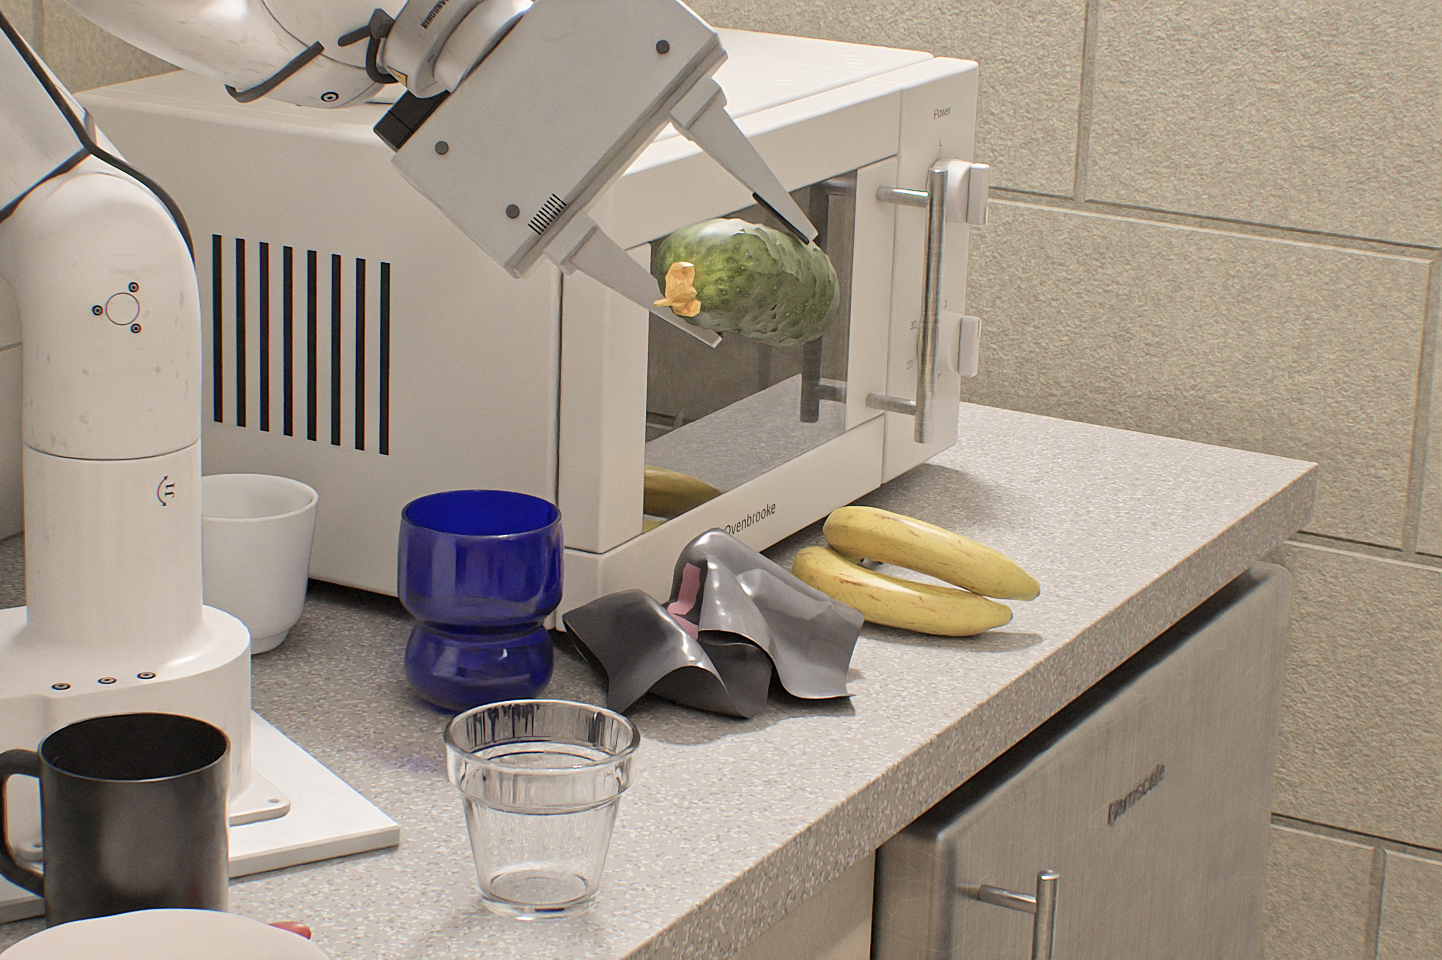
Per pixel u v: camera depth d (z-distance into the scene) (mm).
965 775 1722
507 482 1757
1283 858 2319
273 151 1782
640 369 1743
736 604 1701
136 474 1463
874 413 2016
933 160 2031
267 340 1813
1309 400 2231
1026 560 1961
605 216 1689
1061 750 1851
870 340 1993
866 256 1968
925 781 1675
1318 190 2194
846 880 1707
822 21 2344
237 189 1800
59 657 1485
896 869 1738
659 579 1801
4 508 1921
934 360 1974
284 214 1788
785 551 1961
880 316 2000
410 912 1446
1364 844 2286
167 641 1494
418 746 1637
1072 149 2273
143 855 1350
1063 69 2262
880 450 2033
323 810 1526
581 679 1738
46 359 1448
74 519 1466
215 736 1401
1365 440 2218
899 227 2004
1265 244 2220
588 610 1722
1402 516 2218
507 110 1435
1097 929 1947
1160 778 2003
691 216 1765
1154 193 2251
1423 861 2268
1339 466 2231
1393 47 2147
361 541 1814
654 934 1433
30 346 1454
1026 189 2297
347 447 1804
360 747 1633
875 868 1746
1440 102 2140
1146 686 1959
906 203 1957
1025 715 1785
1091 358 2302
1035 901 1750
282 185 1784
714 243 1362
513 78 1436
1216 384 2261
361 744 1637
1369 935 2300
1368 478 2223
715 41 1434
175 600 1492
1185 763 2042
